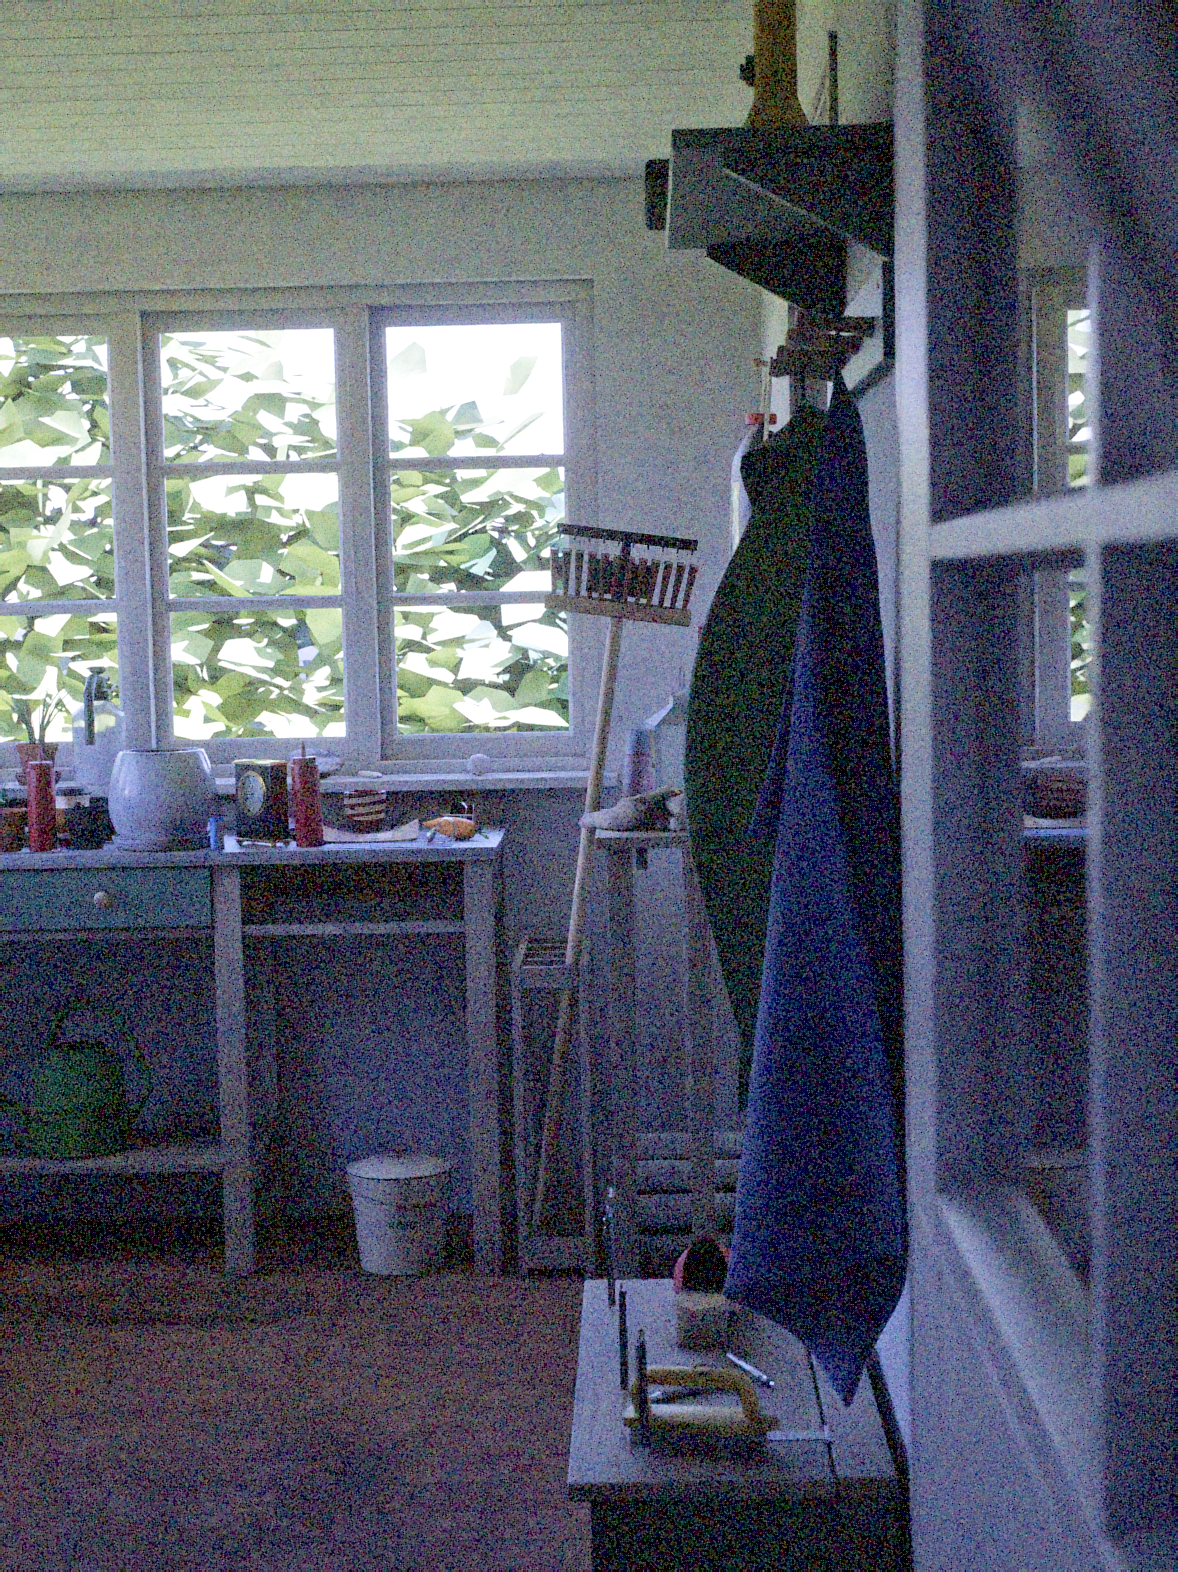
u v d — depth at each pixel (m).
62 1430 4.031
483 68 4.073
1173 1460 0.622
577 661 5.388
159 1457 3.894
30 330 5.357
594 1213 5.073
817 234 2.996
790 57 2.520
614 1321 3.035
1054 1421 0.717
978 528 0.825
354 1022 5.348
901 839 2.521
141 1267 5.001
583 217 5.200
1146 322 0.133
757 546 2.981
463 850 4.811
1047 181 0.133
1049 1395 0.737
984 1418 0.853
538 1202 4.908
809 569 2.491
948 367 0.956
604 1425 2.659
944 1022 0.979
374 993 5.342
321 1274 4.920
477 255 5.212
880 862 2.489
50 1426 4.051
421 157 4.895
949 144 0.949
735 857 2.973
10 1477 3.820
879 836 2.488
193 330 5.355
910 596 1.033
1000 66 0.131
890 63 2.472
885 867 2.490
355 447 5.309
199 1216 5.389
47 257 5.232
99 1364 4.374
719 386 5.222
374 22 3.727
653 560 4.693
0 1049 5.370
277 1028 5.286
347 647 5.396
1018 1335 0.796
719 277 5.204
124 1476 3.813
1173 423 0.134
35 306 5.300
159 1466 3.853
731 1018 5.329
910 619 1.035
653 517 5.247
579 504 5.361
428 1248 4.912
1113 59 0.121
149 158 4.838
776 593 2.977
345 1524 3.596
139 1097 5.075
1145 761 0.610
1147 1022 0.615
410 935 5.330
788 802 2.516
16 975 5.356
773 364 3.017
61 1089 5.005
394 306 5.336
